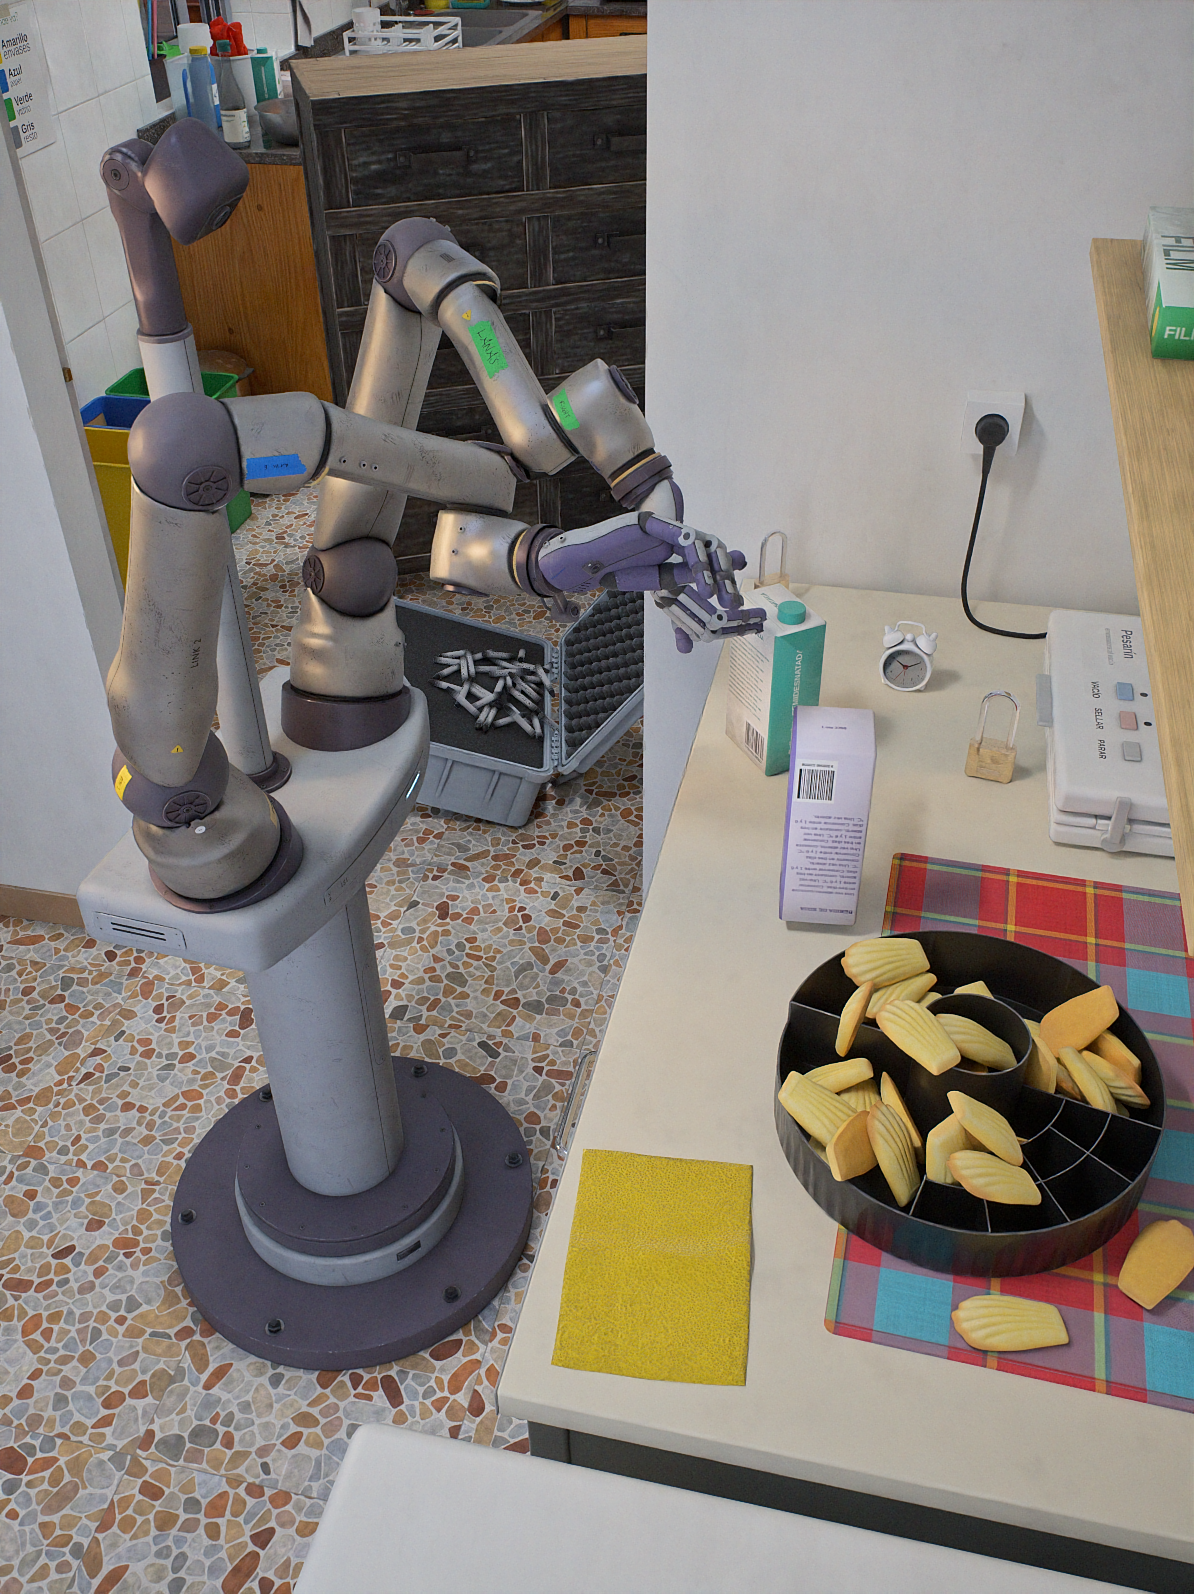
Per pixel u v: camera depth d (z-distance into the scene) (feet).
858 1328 3.370
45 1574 5.769
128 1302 6.754
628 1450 3.419
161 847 4.721
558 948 8.628
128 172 4.127
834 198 5.346
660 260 5.631
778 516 6.168
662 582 4.118
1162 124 4.956
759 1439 3.171
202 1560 5.801
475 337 4.749
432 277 4.837
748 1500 3.429
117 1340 6.597
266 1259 6.709
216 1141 7.309
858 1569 2.991
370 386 5.207
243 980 8.462
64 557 7.198
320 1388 6.388
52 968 8.575
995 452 5.652
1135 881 4.640
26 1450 6.185
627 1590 2.966
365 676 5.635
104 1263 6.928
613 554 4.060
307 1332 6.436
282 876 4.994
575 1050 7.969
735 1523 3.071
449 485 4.163
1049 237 5.256
